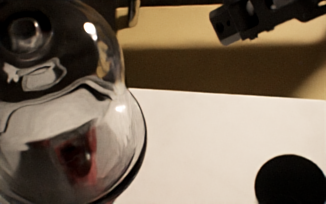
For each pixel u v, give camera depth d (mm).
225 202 869
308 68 1261
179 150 896
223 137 901
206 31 1299
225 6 470
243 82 1254
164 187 878
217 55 1278
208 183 879
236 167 885
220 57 1276
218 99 921
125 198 875
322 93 1240
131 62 1277
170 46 1288
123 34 1302
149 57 1280
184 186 878
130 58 1281
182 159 892
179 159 892
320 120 906
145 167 889
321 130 900
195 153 894
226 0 428
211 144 898
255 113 912
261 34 1293
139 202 872
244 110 914
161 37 1297
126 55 1284
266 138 899
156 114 916
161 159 892
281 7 404
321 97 1237
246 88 1249
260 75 1258
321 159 886
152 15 1311
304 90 1244
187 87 1253
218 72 1264
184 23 1307
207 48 1284
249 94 1244
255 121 908
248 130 903
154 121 912
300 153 890
